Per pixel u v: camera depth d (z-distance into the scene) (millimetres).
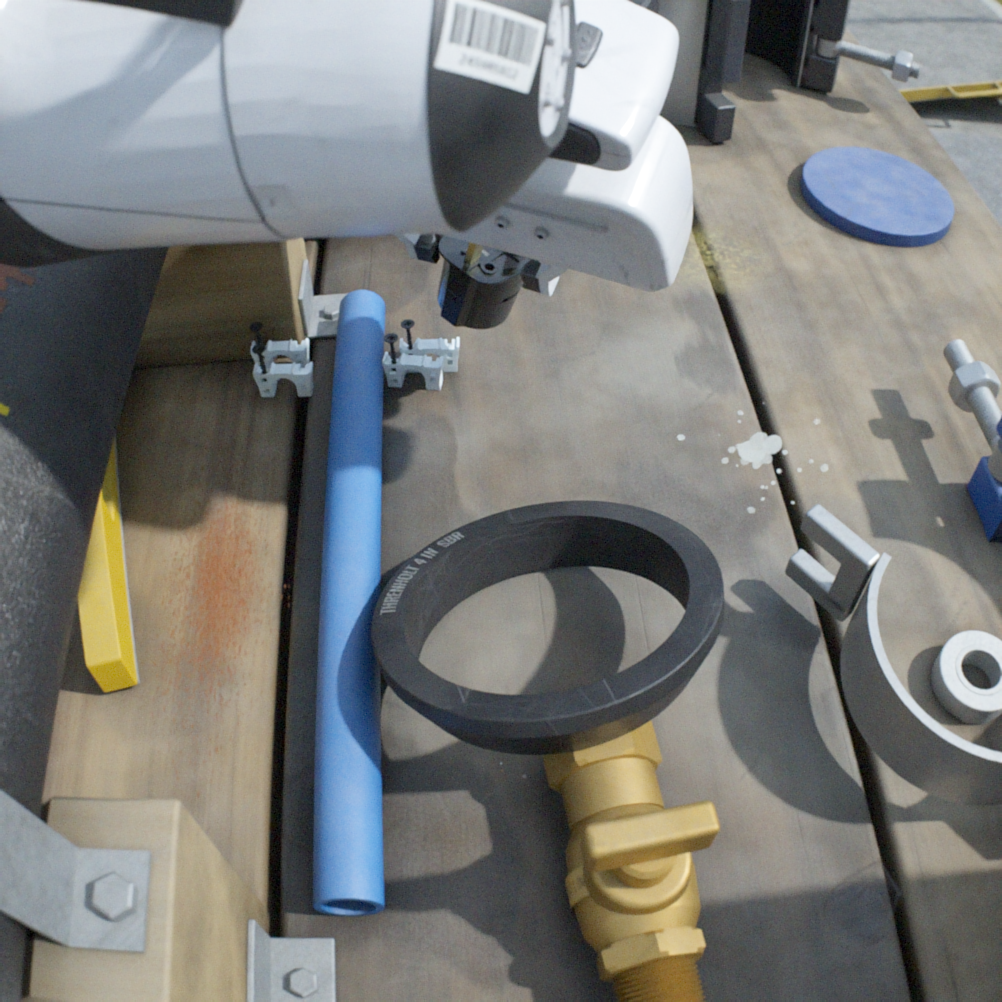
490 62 195
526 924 369
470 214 227
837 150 731
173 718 428
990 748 413
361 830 369
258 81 193
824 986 346
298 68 191
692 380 572
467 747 422
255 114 197
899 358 587
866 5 2763
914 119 801
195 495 515
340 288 628
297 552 492
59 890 246
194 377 575
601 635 460
